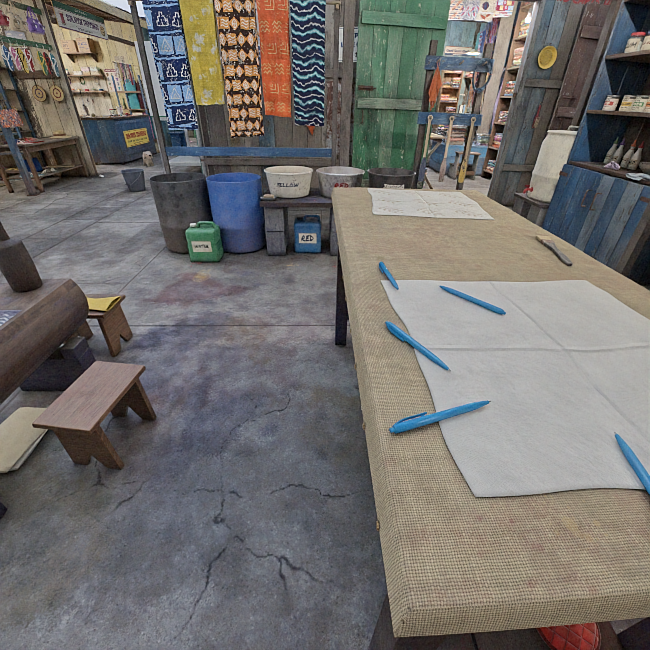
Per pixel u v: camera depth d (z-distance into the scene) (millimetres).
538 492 318
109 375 1216
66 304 1344
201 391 1520
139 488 1131
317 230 2799
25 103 5043
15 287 1275
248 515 1068
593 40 3373
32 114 5131
